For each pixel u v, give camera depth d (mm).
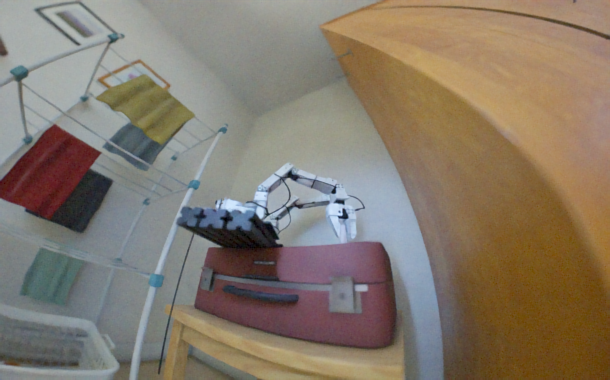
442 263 305
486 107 95
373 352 149
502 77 103
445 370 208
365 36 344
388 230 605
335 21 902
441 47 180
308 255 303
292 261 310
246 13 1054
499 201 103
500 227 105
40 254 309
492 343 86
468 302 167
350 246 275
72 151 359
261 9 1026
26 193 241
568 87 57
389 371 104
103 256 484
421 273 454
